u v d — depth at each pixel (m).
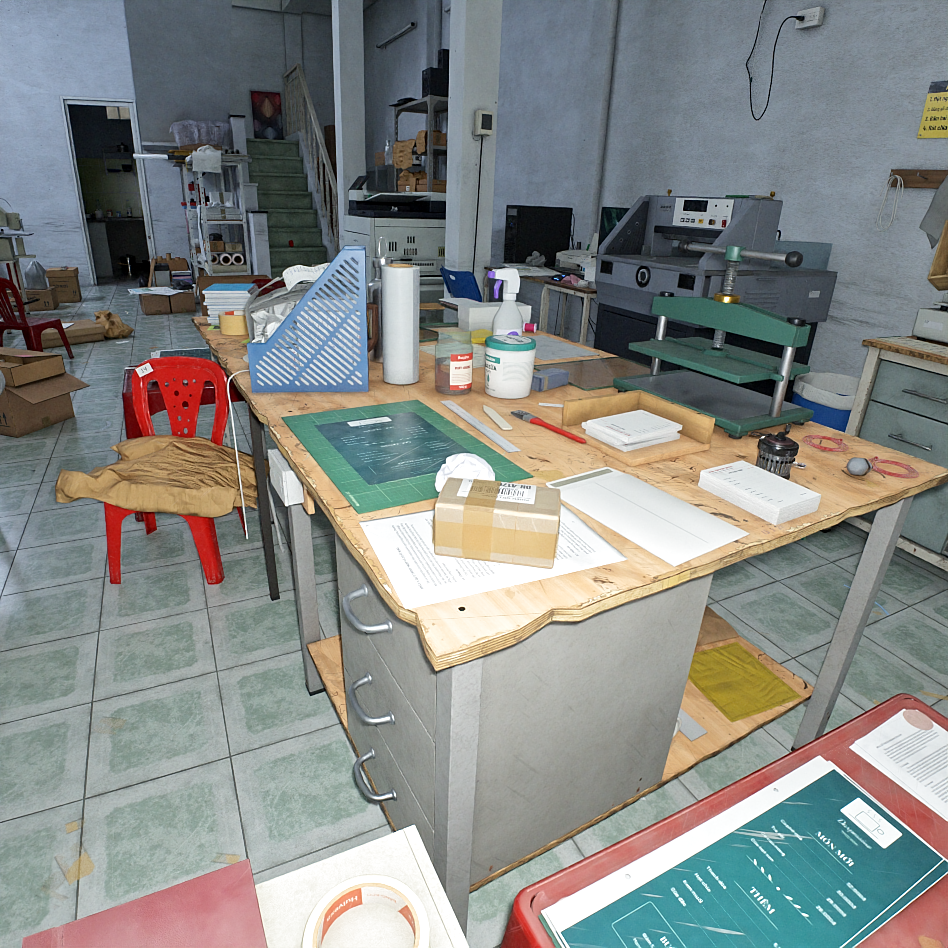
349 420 1.204
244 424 3.322
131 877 1.087
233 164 6.349
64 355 4.590
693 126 3.391
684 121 3.442
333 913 0.479
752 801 0.725
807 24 2.661
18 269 5.932
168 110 6.692
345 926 0.481
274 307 1.329
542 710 0.858
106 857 1.118
